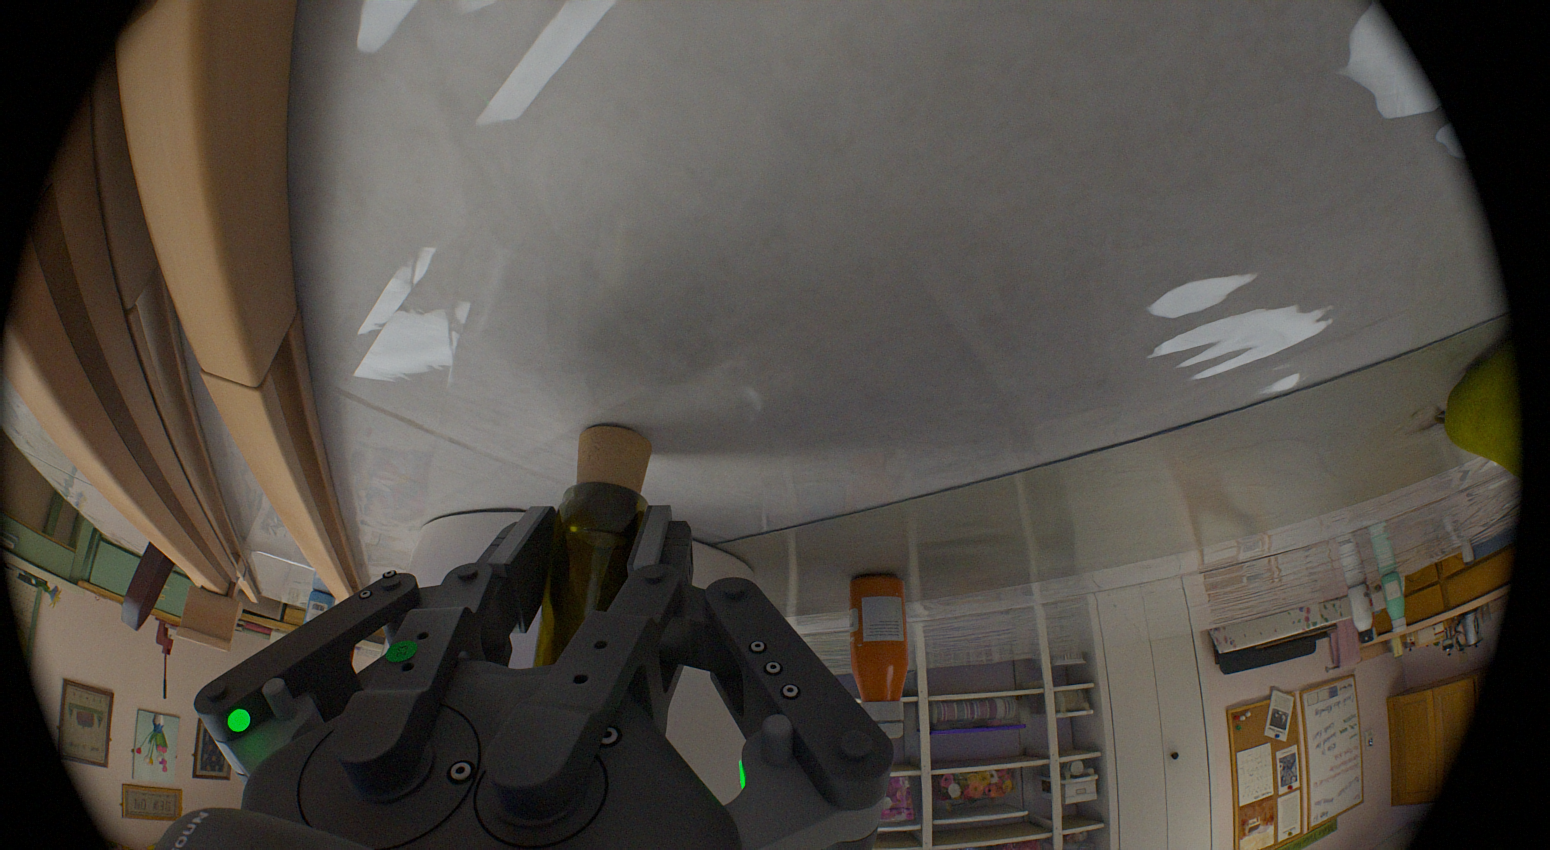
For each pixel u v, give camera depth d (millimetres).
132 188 57
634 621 98
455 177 84
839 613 471
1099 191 83
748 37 65
